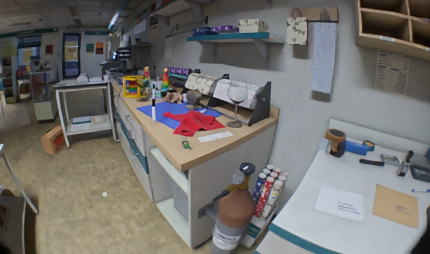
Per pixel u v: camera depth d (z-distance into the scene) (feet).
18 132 4.152
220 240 1.518
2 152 1.045
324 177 1.188
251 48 3.605
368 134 1.665
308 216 0.779
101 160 4.993
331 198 0.882
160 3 5.845
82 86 5.288
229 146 2.145
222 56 4.342
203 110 3.234
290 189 2.887
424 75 0.747
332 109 2.289
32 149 3.743
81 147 5.392
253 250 2.240
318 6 2.284
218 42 4.391
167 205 3.365
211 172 1.997
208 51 4.388
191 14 5.308
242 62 3.843
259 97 2.806
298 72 2.794
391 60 1.327
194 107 3.397
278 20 2.995
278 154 3.186
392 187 0.599
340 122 2.114
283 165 3.076
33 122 5.762
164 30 6.988
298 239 0.623
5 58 6.017
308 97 2.661
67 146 4.977
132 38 11.647
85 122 6.236
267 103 3.052
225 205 1.500
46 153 4.026
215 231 1.660
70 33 17.568
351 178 1.041
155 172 3.240
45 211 1.721
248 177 1.452
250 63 3.666
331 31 2.011
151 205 3.540
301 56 2.714
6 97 6.271
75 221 2.058
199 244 2.388
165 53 6.981
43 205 1.853
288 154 2.994
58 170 3.533
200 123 2.691
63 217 1.949
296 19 2.413
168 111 2.991
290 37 2.556
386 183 0.707
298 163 2.797
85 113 9.045
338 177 1.125
